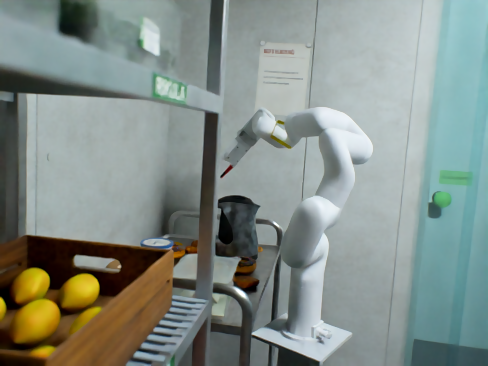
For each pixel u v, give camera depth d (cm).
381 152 178.2
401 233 179.3
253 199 190.4
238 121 188.5
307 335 123.6
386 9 172.9
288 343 121.5
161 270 73.4
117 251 81.4
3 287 78.4
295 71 181.7
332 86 179.6
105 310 53.1
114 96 81.2
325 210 112.1
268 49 183.1
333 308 188.0
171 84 55.1
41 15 38.9
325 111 125.8
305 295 122.3
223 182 192.4
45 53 30.3
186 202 196.6
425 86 172.3
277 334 126.5
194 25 188.4
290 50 181.4
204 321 87.1
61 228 118.4
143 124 166.7
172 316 77.4
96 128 132.4
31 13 37.8
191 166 194.6
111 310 54.5
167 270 76.9
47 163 110.1
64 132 116.2
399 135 176.3
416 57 172.2
